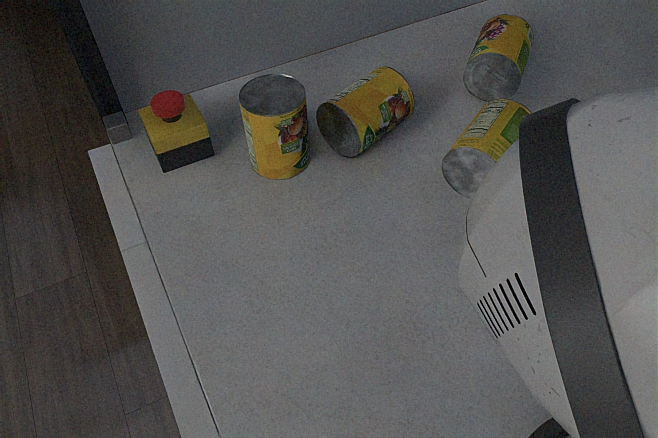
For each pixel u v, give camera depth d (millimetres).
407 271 585
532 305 156
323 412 491
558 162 155
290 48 822
